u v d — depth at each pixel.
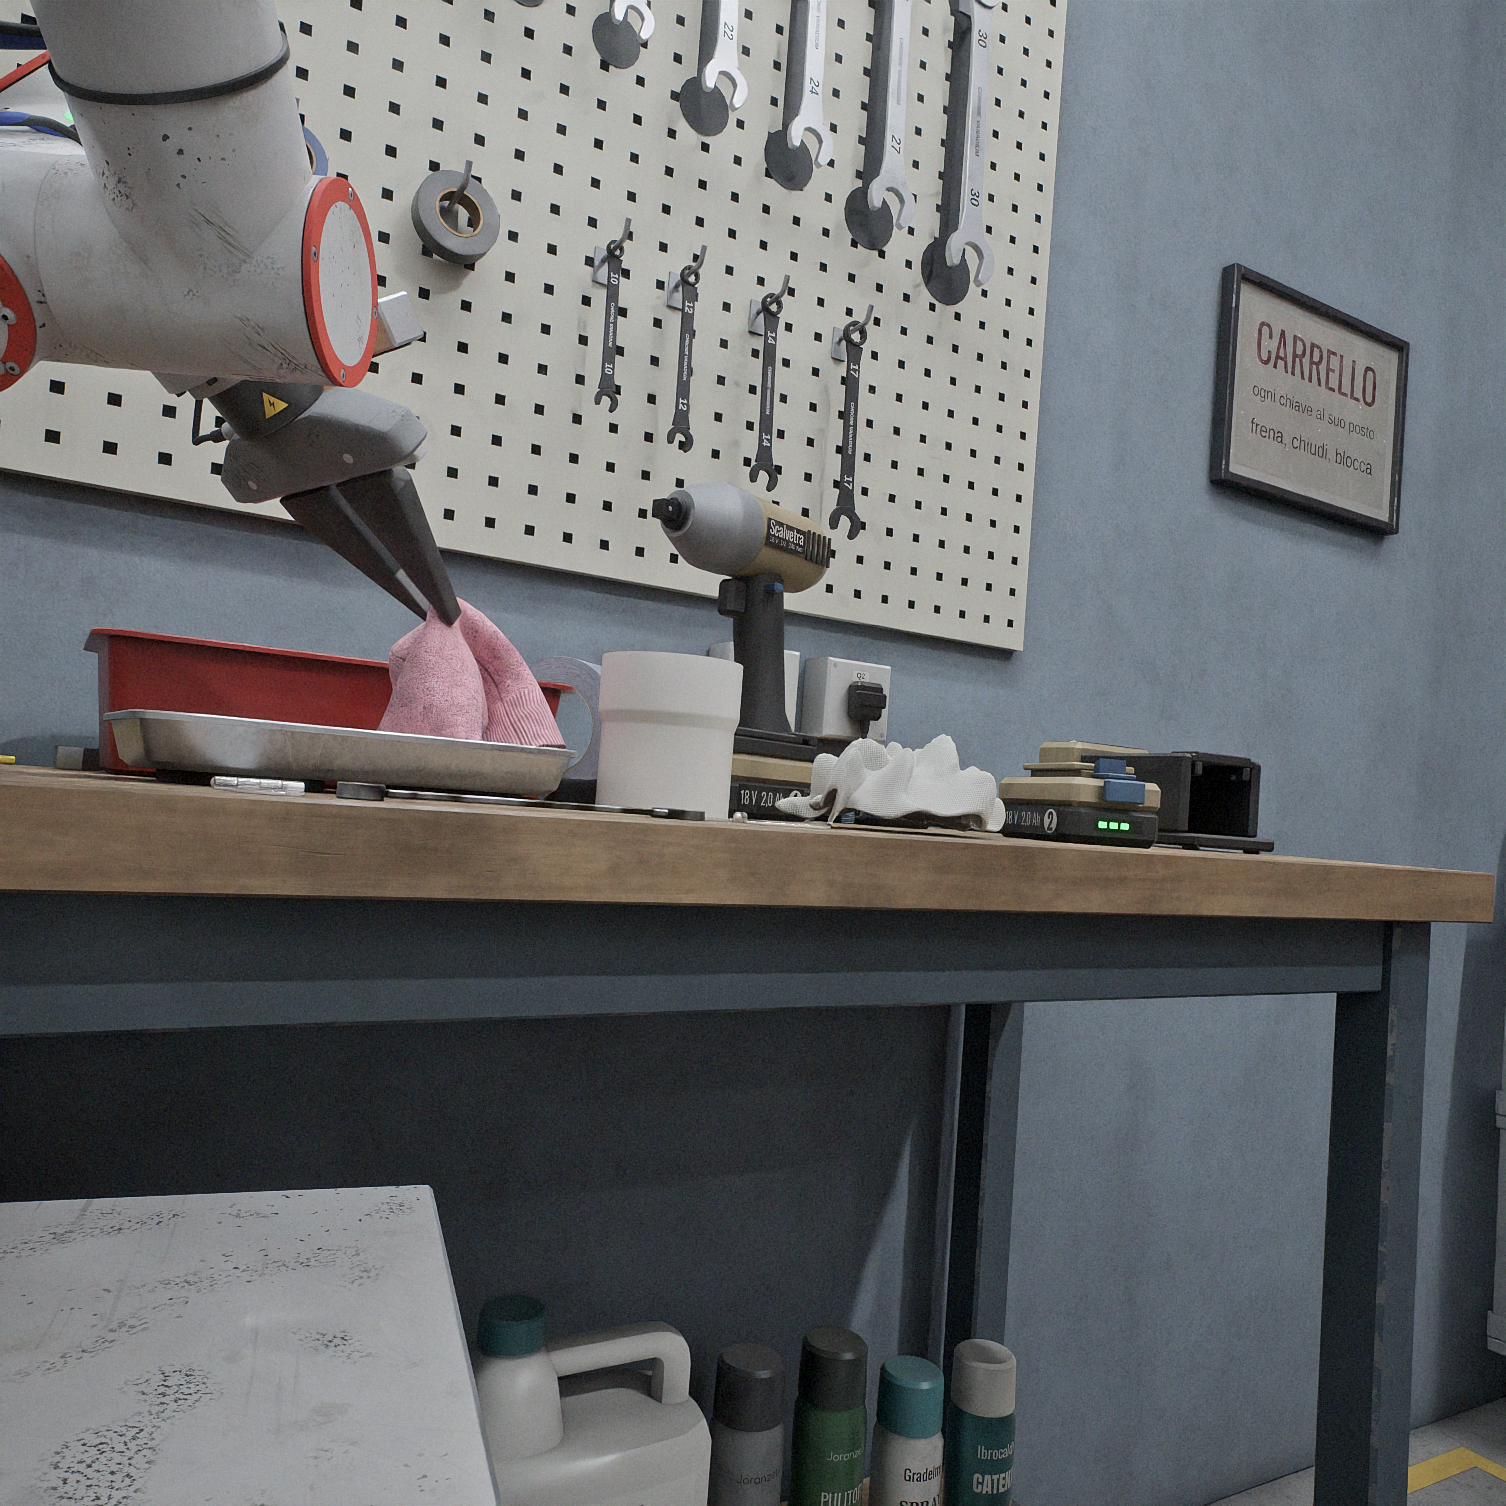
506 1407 0.855
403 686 0.694
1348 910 0.840
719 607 0.879
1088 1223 1.500
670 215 1.166
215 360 0.468
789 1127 1.263
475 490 1.064
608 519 1.132
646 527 1.153
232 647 0.753
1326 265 1.751
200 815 0.452
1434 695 1.907
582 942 0.577
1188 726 1.597
